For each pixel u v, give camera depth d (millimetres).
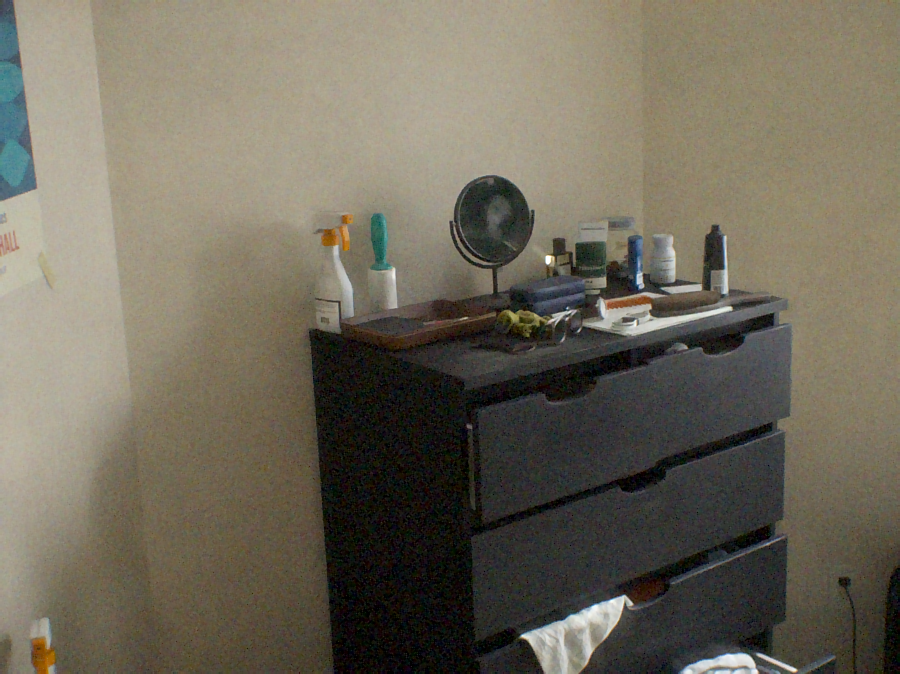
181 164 2255
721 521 2500
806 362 2995
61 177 2001
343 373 2350
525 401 2093
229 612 2468
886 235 2900
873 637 3136
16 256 1849
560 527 2235
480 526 2288
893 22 2788
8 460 1825
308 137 2399
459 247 2506
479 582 2142
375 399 2277
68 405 2020
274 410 2454
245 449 2429
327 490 2478
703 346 2656
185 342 2317
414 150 2549
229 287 2352
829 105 2849
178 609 2399
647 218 2965
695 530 2457
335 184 2452
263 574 2500
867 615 3125
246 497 2448
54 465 1969
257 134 2334
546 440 2136
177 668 2419
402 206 2554
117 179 2188
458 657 2210
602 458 2224
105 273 2165
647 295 2569
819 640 3158
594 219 2875
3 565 1807
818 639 3157
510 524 2163
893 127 2841
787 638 3168
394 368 2209
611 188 2890
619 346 2249
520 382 2182
